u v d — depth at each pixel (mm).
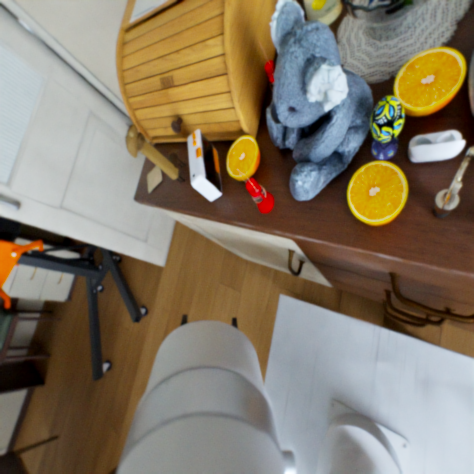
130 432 100
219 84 460
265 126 518
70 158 1227
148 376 1691
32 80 1088
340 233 385
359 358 441
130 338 1884
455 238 307
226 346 141
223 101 478
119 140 1439
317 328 491
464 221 307
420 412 382
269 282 1353
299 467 454
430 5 389
